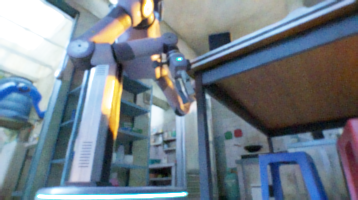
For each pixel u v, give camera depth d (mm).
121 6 736
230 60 741
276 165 1439
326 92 1020
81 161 699
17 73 4523
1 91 2157
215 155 3984
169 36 709
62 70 1916
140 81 2288
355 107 1218
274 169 1441
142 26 858
